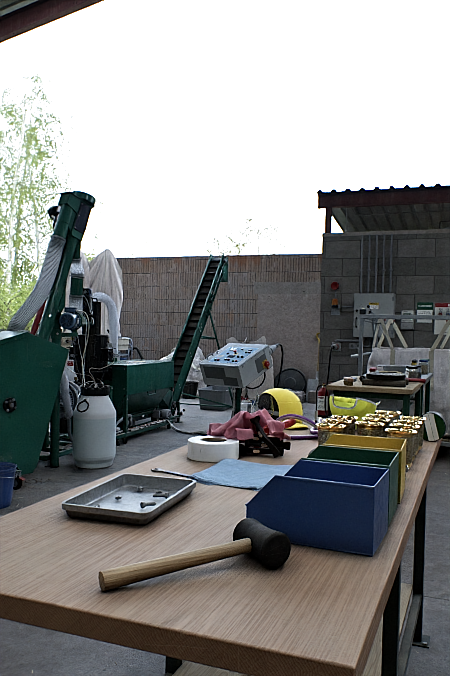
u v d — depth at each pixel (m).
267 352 7.190
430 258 8.732
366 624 0.877
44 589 0.968
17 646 2.492
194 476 1.664
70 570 1.045
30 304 5.255
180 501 1.470
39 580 1.002
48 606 0.922
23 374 4.937
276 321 11.611
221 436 2.033
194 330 8.951
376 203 9.071
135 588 0.979
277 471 1.749
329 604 0.938
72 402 6.107
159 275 12.451
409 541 3.837
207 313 9.226
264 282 11.677
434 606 2.938
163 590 0.974
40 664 2.365
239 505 1.448
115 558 1.103
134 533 1.237
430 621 2.785
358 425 1.985
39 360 5.046
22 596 0.942
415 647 2.554
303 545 1.186
